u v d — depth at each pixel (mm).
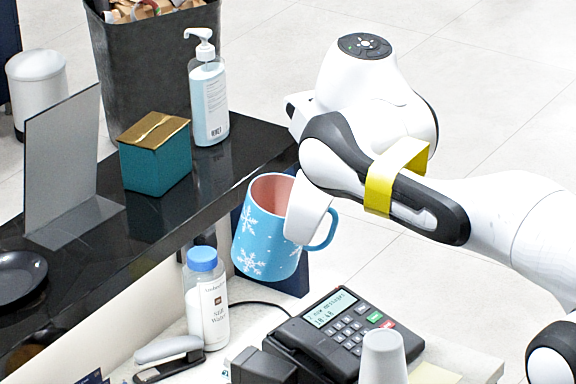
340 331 2332
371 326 2350
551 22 5264
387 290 3827
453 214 1588
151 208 2165
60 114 2030
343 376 2220
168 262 2390
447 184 1612
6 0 4587
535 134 4531
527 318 3689
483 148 4466
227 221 2505
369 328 2346
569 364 1479
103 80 4425
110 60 4281
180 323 2450
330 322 2346
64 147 2076
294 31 5275
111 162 2292
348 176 1672
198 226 2160
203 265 2298
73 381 2260
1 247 2087
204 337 2359
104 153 4538
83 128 2091
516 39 5146
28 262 2032
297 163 2367
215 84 2276
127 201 2186
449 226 1595
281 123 4661
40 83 4488
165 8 4347
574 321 1518
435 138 1750
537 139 4503
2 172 4462
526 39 5143
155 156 2152
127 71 4279
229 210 2218
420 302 3773
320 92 1790
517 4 5416
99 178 2250
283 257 1978
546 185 1586
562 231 1533
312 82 4907
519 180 1597
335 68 1755
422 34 5210
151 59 4291
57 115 2025
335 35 5230
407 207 1627
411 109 1736
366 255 3976
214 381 2309
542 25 5244
